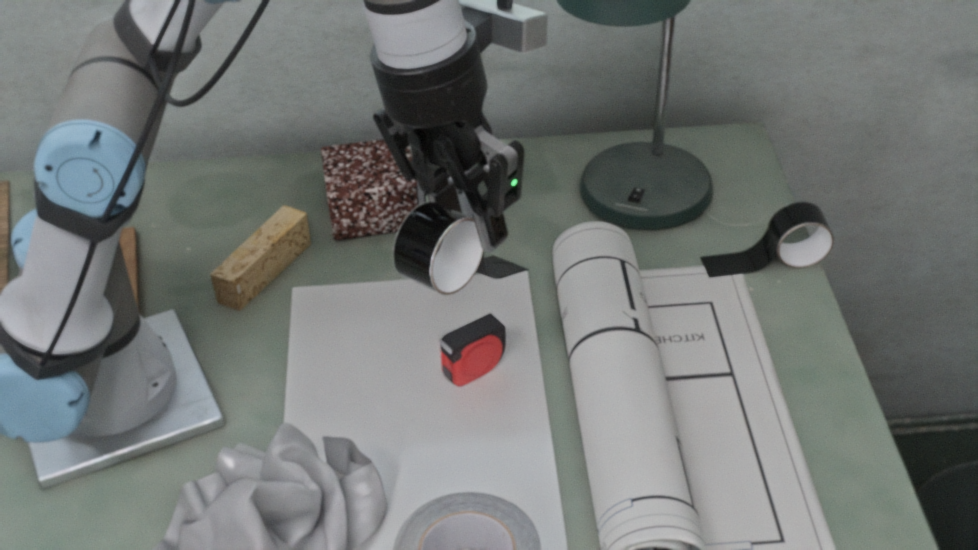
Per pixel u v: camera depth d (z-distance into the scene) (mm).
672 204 1491
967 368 2028
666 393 1224
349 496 1175
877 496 1192
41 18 1537
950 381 2044
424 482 1217
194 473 1238
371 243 1492
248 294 1414
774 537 1160
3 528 1195
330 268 1460
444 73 883
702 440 1249
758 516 1178
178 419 1271
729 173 1572
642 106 1675
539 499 1197
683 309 1391
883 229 1835
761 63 1646
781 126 1710
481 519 1127
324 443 1212
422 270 963
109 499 1217
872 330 1961
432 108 897
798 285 1414
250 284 1411
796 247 1458
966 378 2043
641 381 1212
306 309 1405
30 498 1221
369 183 1469
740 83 1663
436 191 1001
